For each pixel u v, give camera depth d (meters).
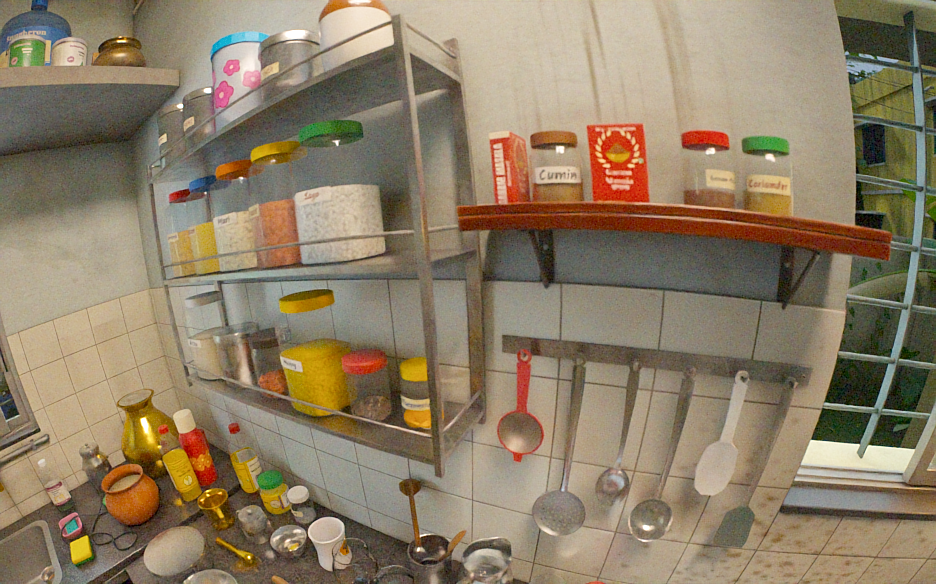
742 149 0.271
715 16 0.243
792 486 0.386
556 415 0.566
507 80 0.437
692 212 0.282
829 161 0.228
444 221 0.572
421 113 0.524
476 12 0.412
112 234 1.141
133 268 1.246
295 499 0.944
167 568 0.701
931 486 0.199
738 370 0.379
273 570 0.806
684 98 0.319
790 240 0.226
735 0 0.215
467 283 0.565
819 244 0.207
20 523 0.787
